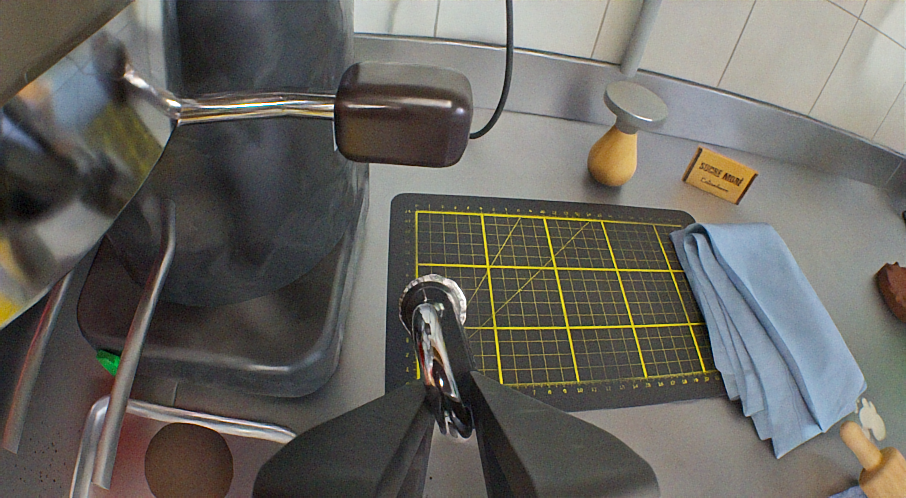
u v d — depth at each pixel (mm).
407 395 114
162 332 227
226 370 229
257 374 231
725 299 339
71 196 65
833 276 406
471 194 398
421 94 111
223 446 237
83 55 56
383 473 70
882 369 336
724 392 305
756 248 380
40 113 52
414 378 287
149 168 88
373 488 66
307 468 69
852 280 408
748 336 320
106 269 243
